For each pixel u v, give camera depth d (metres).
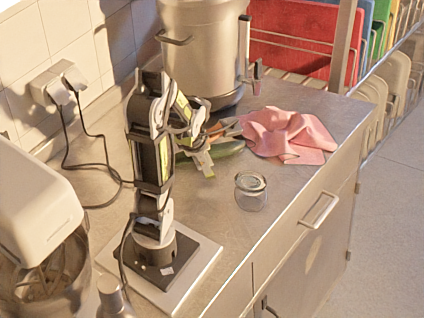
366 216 2.173
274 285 1.381
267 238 1.198
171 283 1.107
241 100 1.566
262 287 1.322
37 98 1.413
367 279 1.971
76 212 0.879
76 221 0.881
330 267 1.702
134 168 1.078
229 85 1.482
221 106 1.509
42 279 1.049
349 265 2.022
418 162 2.343
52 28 1.404
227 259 1.150
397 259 2.013
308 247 1.485
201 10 1.332
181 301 1.083
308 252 1.499
